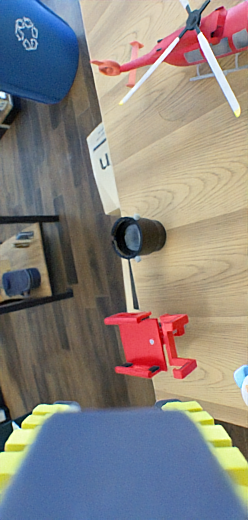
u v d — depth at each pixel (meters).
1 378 3.884
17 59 1.444
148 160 0.389
